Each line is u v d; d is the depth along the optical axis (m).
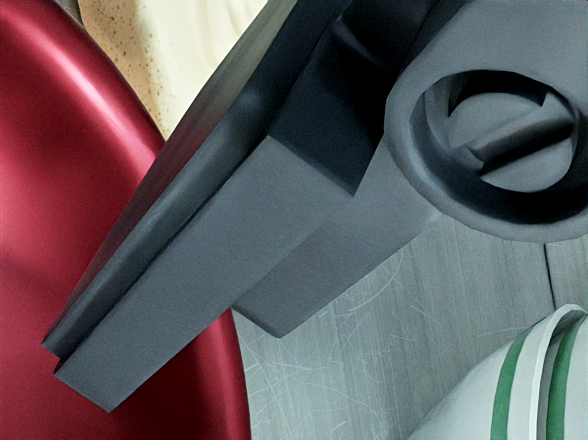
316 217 0.055
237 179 0.055
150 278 0.065
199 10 0.280
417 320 0.434
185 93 0.270
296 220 0.056
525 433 0.340
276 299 0.077
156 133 0.216
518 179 0.052
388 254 0.068
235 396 0.224
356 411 0.379
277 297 0.077
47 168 0.217
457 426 0.370
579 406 0.335
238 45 0.086
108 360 0.076
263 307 0.078
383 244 0.068
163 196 0.061
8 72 0.201
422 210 0.064
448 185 0.054
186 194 0.060
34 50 0.197
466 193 0.054
